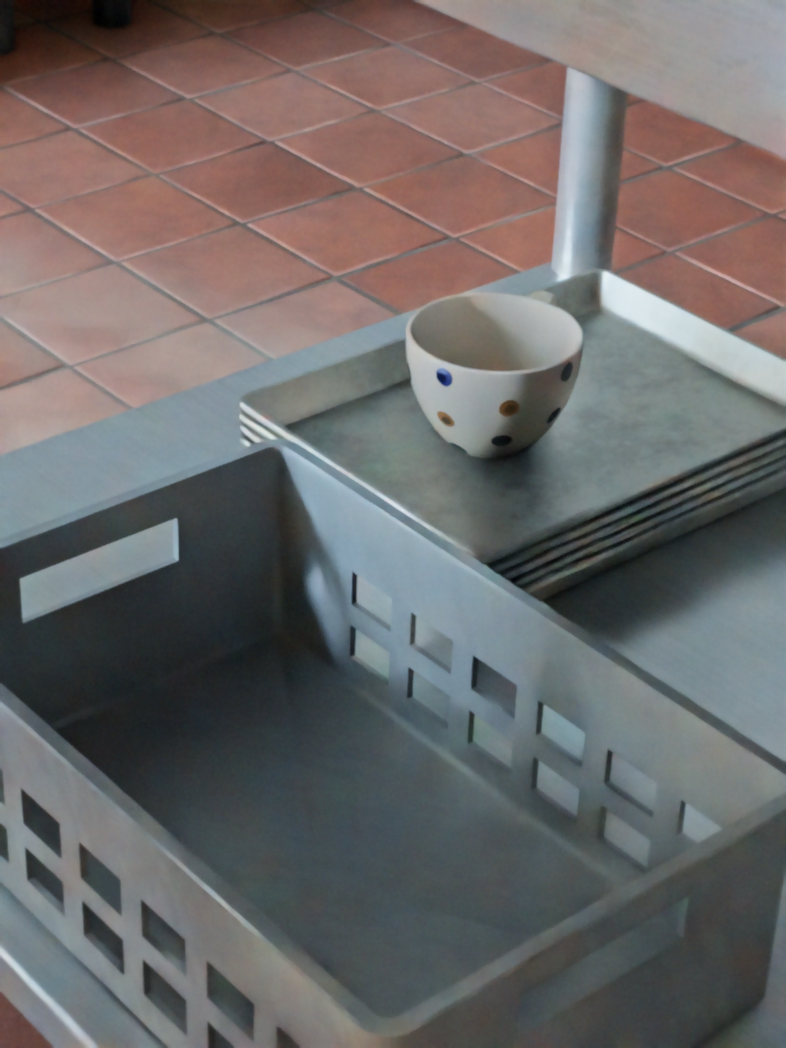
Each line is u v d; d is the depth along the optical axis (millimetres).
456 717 1210
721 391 1524
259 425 1433
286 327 2166
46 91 2656
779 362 1514
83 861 1052
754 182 2497
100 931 1103
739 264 2316
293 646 1311
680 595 1378
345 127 2593
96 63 2743
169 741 1232
